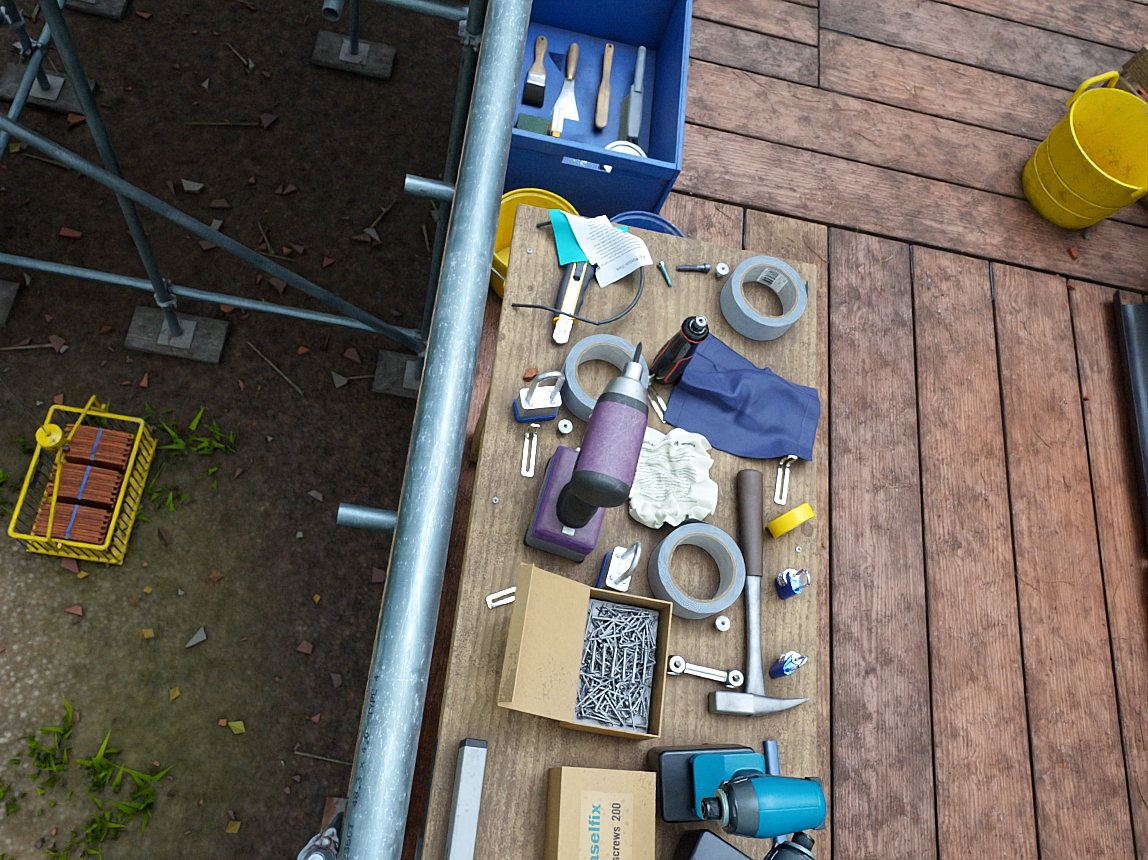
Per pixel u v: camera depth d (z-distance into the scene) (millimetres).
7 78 4855
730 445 1238
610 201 2195
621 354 1217
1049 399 2374
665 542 1126
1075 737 2058
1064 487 2287
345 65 5306
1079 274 2545
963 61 2753
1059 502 2269
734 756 1006
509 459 1172
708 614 1116
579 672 1023
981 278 2471
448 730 1043
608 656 1067
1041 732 2047
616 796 981
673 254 1332
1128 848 1992
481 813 1019
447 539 818
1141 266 2601
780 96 2559
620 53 2477
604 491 913
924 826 1921
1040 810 1983
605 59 2410
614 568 1101
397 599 782
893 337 2346
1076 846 1971
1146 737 2093
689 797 1016
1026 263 2522
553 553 1129
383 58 5376
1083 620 2167
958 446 2269
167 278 4226
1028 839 1956
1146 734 2095
